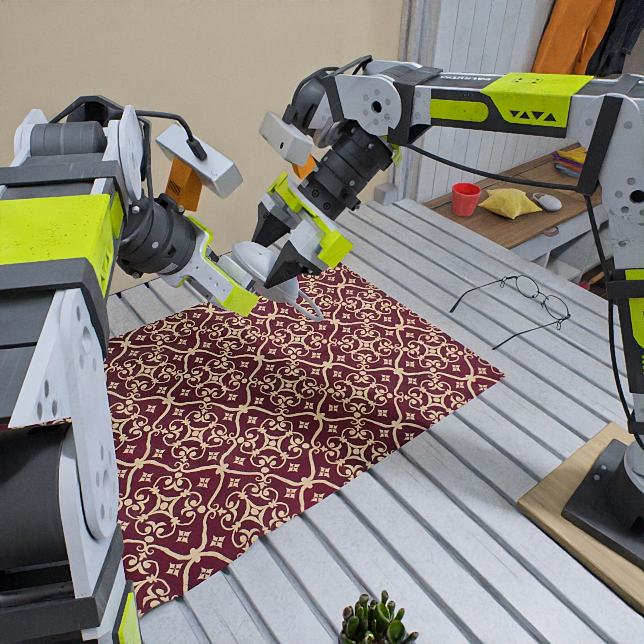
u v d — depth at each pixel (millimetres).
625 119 434
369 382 836
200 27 863
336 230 574
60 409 209
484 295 1012
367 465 720
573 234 2313
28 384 192
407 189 1292
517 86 484
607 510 641
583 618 584
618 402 811
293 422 774
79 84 800
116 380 834
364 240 1169
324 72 609
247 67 944
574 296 1013
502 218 2136
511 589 598
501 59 2098
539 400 813
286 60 982
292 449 738
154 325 935
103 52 798
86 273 242
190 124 932
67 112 439
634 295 495
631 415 573
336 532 648
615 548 615
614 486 635
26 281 234
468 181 2355
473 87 509
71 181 329
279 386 828
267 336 916
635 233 476
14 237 271
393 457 731
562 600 600
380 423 775
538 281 1053
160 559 618
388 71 549
